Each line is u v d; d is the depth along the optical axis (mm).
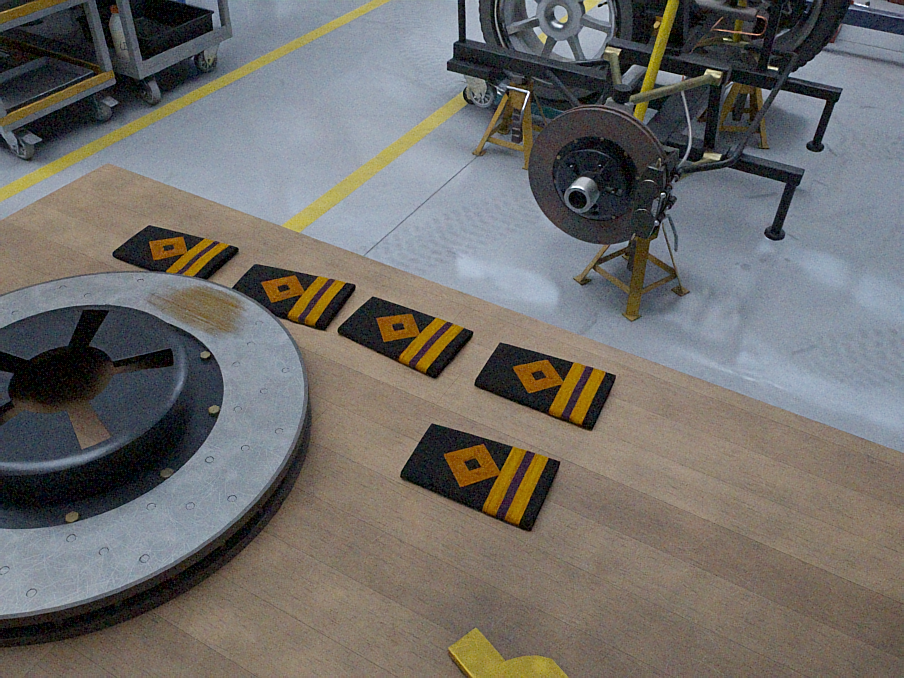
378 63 3378
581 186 1744
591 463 588
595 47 3589
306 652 472
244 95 3104
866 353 2068
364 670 465
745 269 2333
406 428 608
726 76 1973
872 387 1973
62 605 457
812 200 2640
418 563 520
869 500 570
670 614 498
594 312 2161
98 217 812
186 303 665
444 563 520
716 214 2556
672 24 1916
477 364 665
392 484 568
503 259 2333
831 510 563
